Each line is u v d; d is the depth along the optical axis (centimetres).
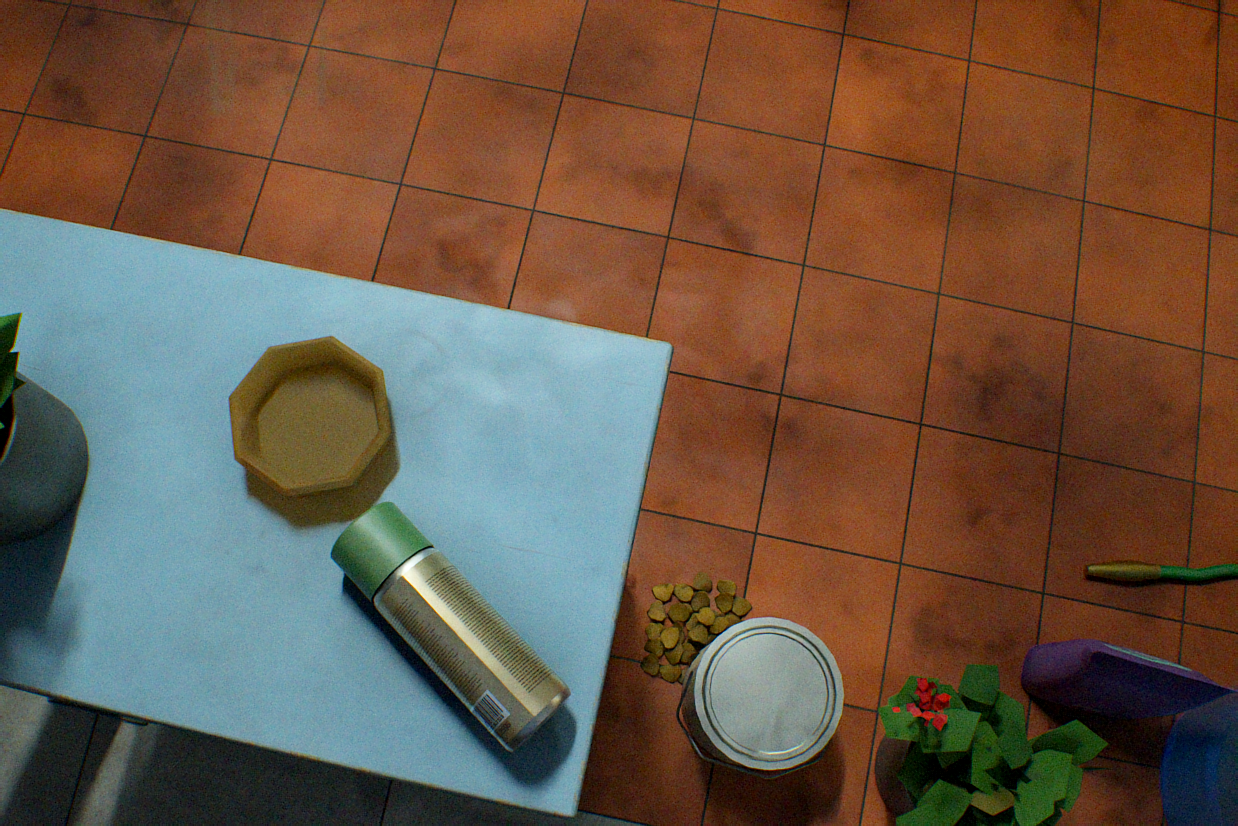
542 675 63.7
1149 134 162.2
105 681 67.4
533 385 72.7
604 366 73.1
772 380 151.2
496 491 70.9
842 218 157.5
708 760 130.5
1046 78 164.2
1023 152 160.9
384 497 70.6
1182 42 166.5
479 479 71.1
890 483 147.9
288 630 68.4
